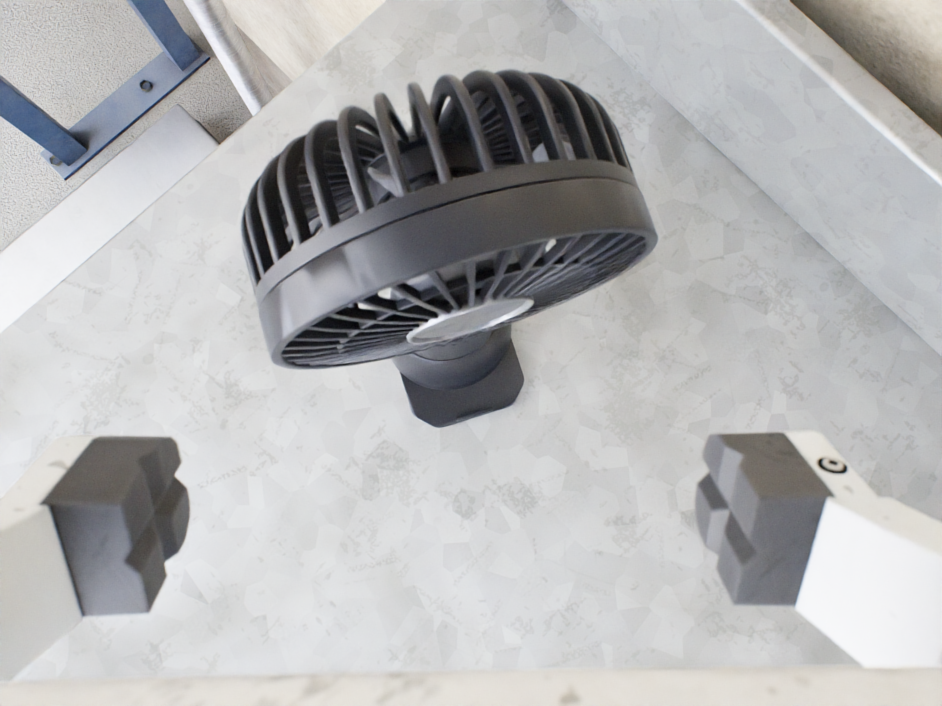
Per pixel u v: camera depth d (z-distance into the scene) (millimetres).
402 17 295
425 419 267
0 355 272
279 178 121
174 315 275
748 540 91
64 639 257
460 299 135
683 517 268
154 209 281
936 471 273
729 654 261
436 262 109
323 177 117
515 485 269
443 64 293
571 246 121
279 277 123
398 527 265
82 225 1058
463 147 146
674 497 269
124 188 1068
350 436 270
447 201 110
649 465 271
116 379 271
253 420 270
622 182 126
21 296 1041
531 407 273
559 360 276
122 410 270
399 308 124
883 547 80
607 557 265
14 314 1037
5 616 80
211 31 674
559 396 274
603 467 270
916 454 273
